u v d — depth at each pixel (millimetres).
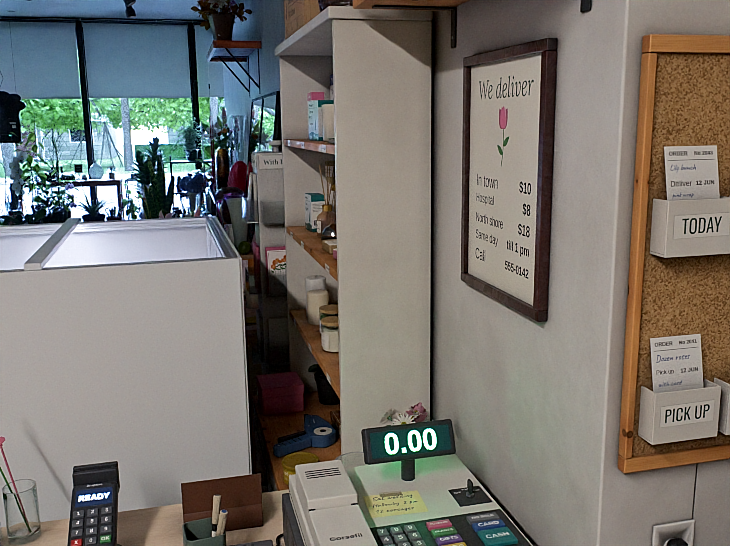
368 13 1536
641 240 974
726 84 967
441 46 1572
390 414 1666
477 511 1253
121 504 1759
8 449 1666
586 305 1065
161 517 1531
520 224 1235
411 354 1715
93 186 8873
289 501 1390
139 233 2478
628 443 1030
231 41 4651
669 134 961
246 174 5390
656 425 1002
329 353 2018
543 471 1229
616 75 958
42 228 2373
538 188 1145
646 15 936
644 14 935
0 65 8406
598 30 992
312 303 2294
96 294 1653
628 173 973
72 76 8611
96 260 2458
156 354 1714
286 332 2682
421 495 1309
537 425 1241
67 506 1726
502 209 1301
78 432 1700
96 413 1703
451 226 1580
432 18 1573
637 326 997
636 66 946
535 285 1175
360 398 1704
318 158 2423
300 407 2395
